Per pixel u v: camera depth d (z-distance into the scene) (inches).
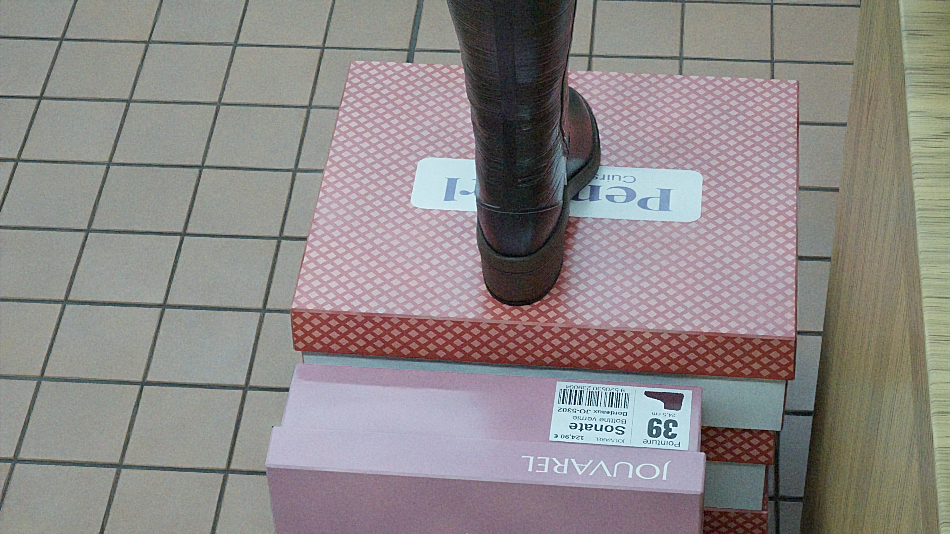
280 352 85.88
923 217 44.95
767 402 68.67
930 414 41.14
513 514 65.33
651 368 67.83
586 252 69.32
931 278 43.66
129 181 93.57
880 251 52.26
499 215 64.57
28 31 101.45
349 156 73.06
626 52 98.66
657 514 64.57
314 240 70.15
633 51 98.69
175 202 92.48
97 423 83.53
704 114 73.96
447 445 65.36
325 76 98.22
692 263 68.76
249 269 89.36
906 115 47.47
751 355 66.92
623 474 64.29
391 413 66.70
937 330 42.61
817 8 100.45
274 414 83.52
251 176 93.51
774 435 70.14
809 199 91.13
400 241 69.99
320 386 67.70
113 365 85.73
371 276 68.87
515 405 66.79
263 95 97.41
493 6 58.42
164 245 90.58
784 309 67.11
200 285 88.79
